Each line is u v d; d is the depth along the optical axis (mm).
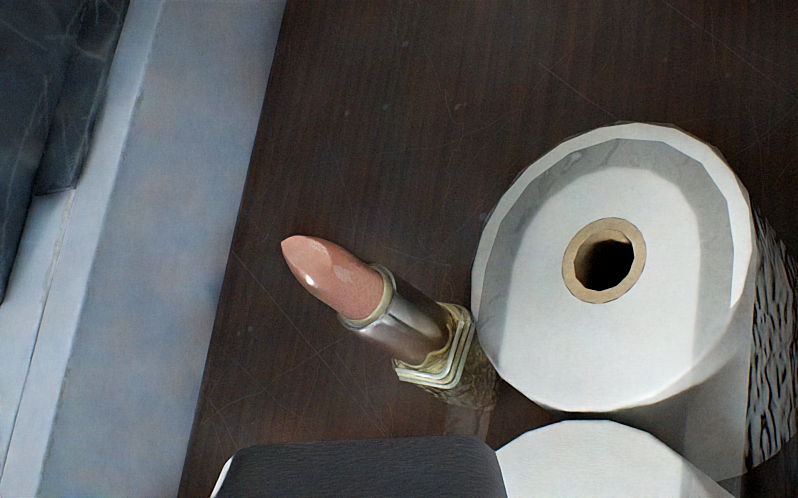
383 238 345
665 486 209
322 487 55
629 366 222
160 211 494
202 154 519
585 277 242
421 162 349
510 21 352
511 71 344
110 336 465
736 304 216
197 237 512
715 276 220
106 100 498
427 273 331
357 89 375
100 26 515
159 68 500
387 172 354
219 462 345
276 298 358
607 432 219
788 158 286
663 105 311
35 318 466
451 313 291
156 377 485
